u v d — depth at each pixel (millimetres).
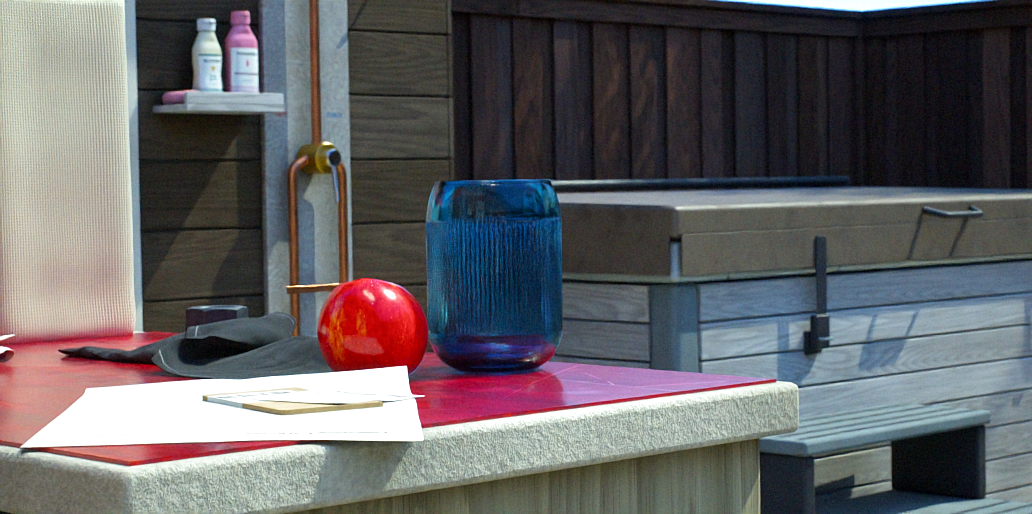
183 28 4248
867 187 6649
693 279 4584
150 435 1098
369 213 4612
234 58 4266
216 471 1022
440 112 4761
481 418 1167
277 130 4403
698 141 8804
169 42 4224
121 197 1847
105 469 999
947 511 4718
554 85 8155
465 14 7829
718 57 8866
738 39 8956
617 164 8443
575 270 4740
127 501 987
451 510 1163
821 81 9412
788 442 4395
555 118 8160
